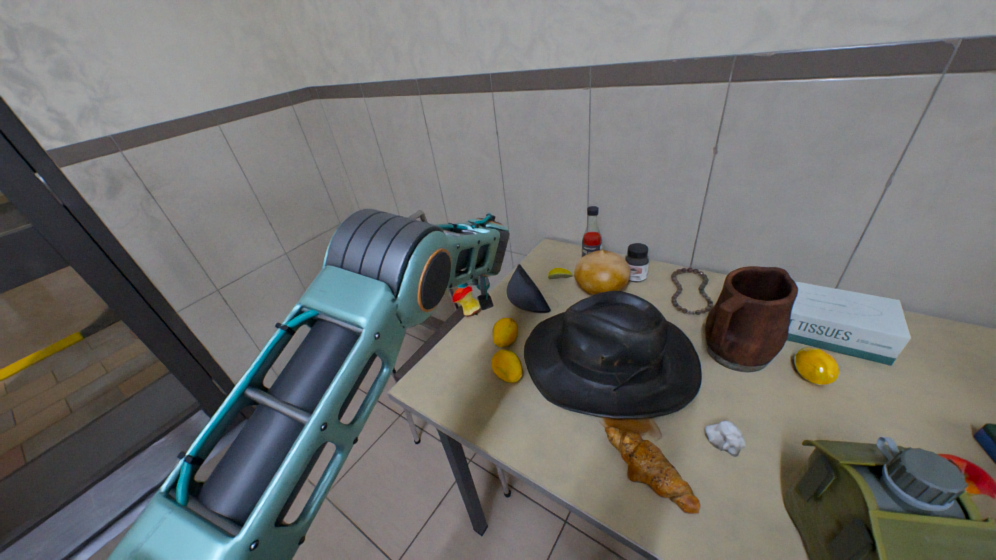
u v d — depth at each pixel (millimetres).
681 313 872
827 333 715
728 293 668
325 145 1690
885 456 409
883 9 601
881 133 677
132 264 1272
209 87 1302
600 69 888
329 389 254
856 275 815
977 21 557
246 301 1575
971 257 696
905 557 357
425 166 1417
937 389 638
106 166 1145
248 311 1592
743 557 491
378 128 1455
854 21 625
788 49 688
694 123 837
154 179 1243
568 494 584
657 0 758
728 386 699
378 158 1555
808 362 660
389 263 298
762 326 646
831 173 747
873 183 719
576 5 845
